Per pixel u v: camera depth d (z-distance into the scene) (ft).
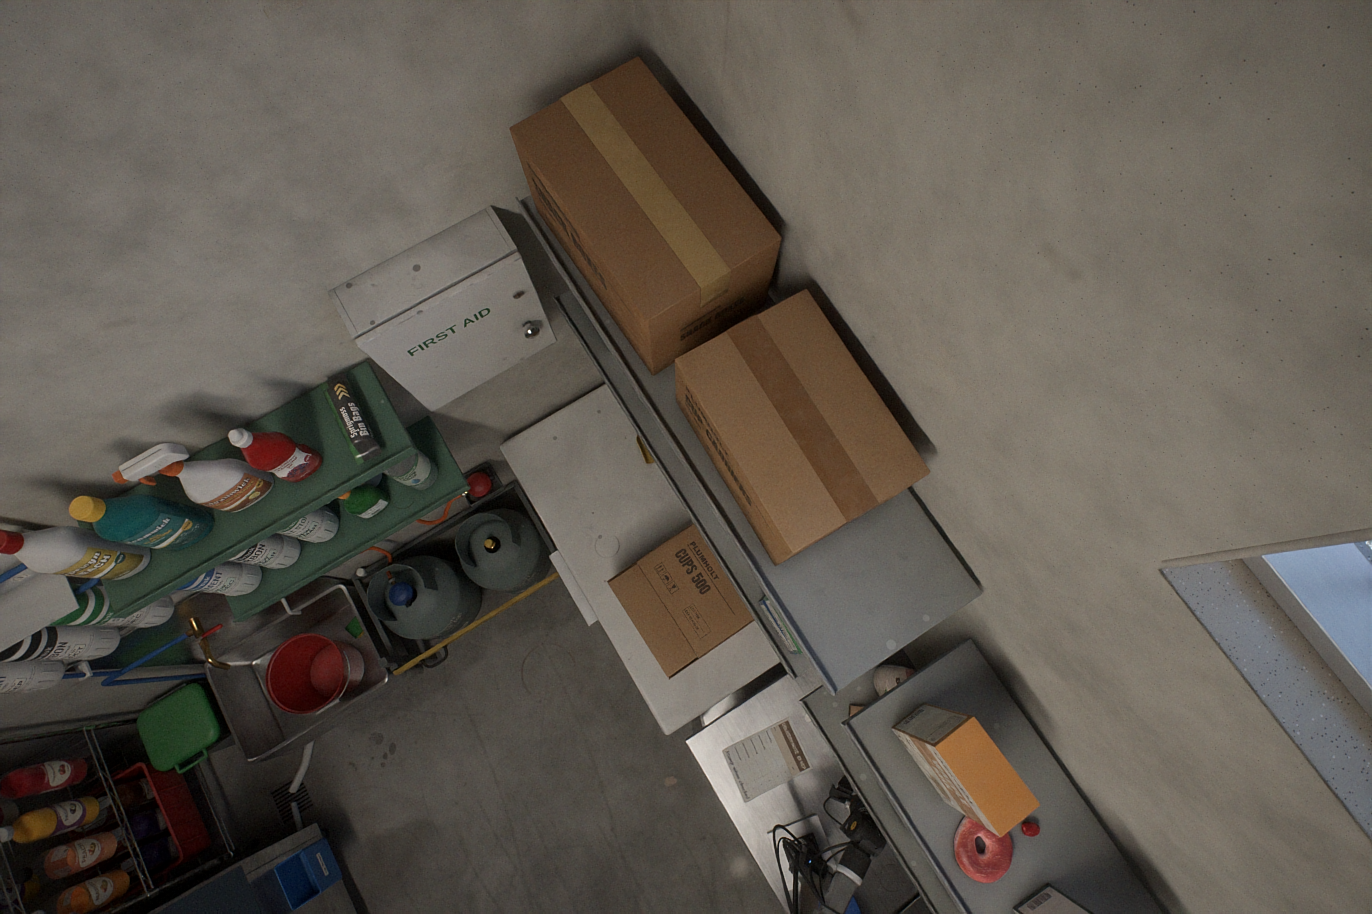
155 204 2.930
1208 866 2.906
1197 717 2.417
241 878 6.789
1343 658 2.030
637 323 3.193
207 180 2.966
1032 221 1.880
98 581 4.721
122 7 2.282
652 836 8.711
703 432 3.313
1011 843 3.508
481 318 4.304
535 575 8.576
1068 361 2.044
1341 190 1.216
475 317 4.254
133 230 2.977
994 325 2.259
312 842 8.135
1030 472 2.523
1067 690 3.195
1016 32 1.617
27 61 2.266
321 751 8.974
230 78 2.660
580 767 8.909
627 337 3.630
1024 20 1.583
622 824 8.746
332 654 8.739
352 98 3.008
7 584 4.524
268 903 6.992
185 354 3.759
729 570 4.524
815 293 3.321
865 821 5.067
